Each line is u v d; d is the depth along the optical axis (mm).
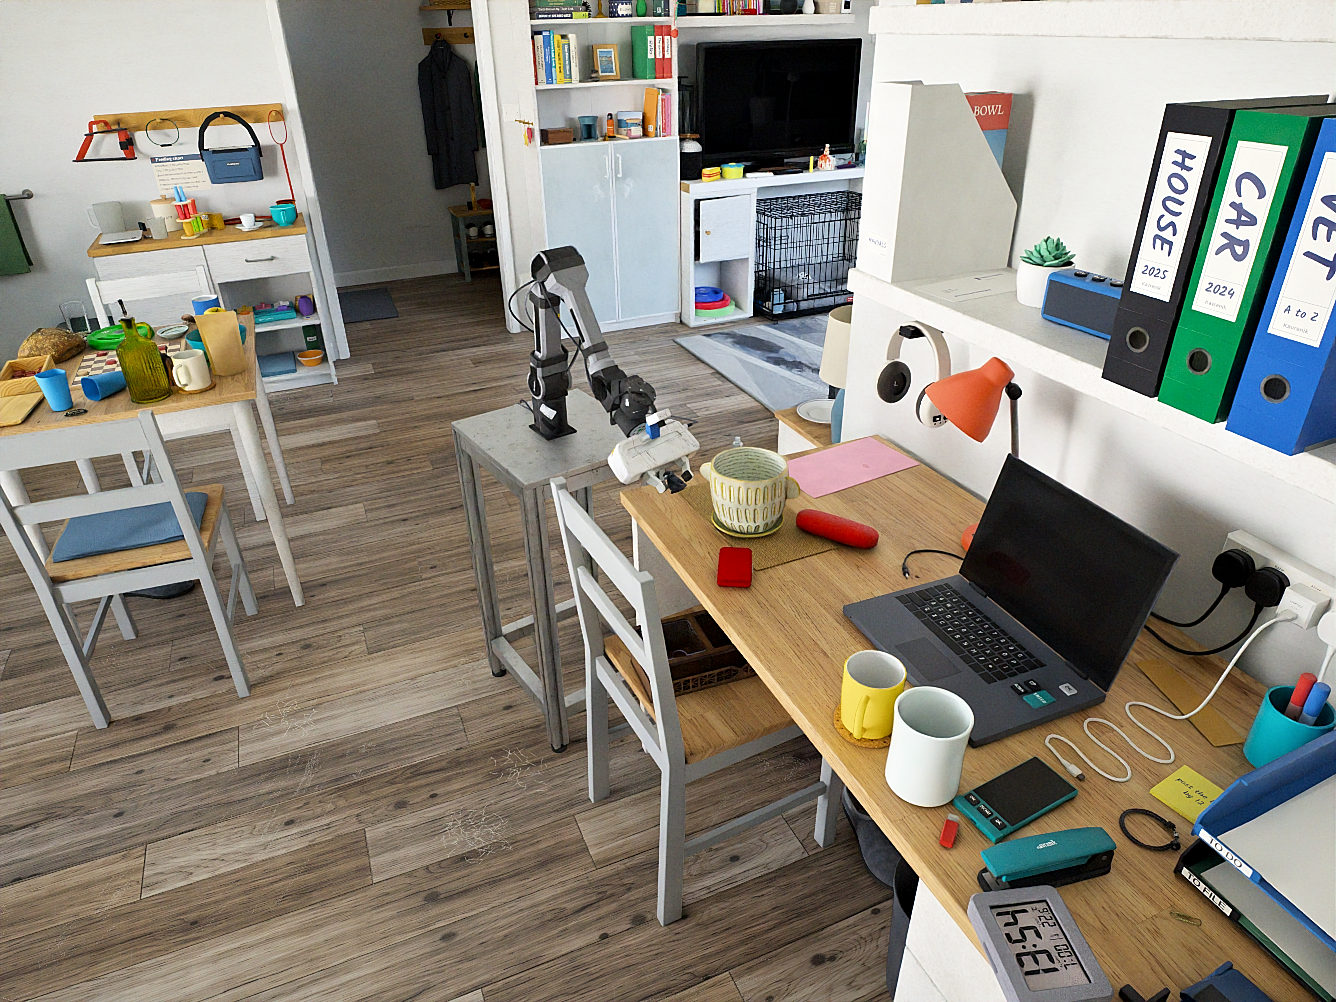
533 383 1889
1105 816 1037
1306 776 988
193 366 2294
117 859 1878
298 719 2257
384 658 2471
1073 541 1257
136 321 3870
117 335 2700
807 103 4925
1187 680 1245
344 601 2720
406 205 5984
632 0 4464
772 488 1545
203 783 2068
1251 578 1181
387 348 4853
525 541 1845
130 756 2149
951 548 1569
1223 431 953
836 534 1563
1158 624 1361
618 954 1668
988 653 1283
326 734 2208
